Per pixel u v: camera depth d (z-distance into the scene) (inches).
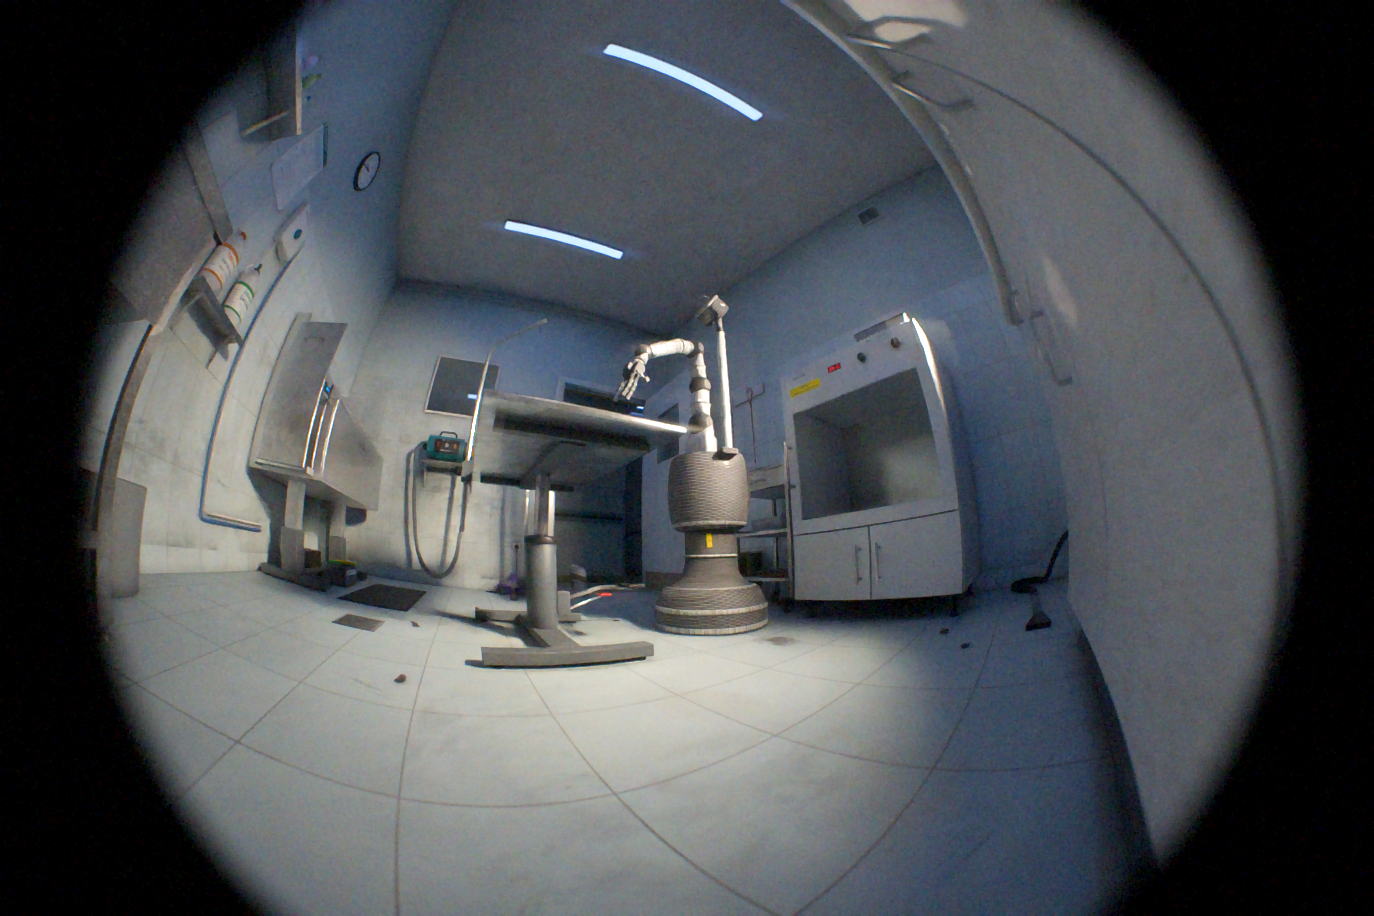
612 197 82.71
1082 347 6.46
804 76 32.99
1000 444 50.27
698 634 53.98
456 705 17.95
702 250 110.89
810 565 62.06
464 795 7.88
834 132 51.69
